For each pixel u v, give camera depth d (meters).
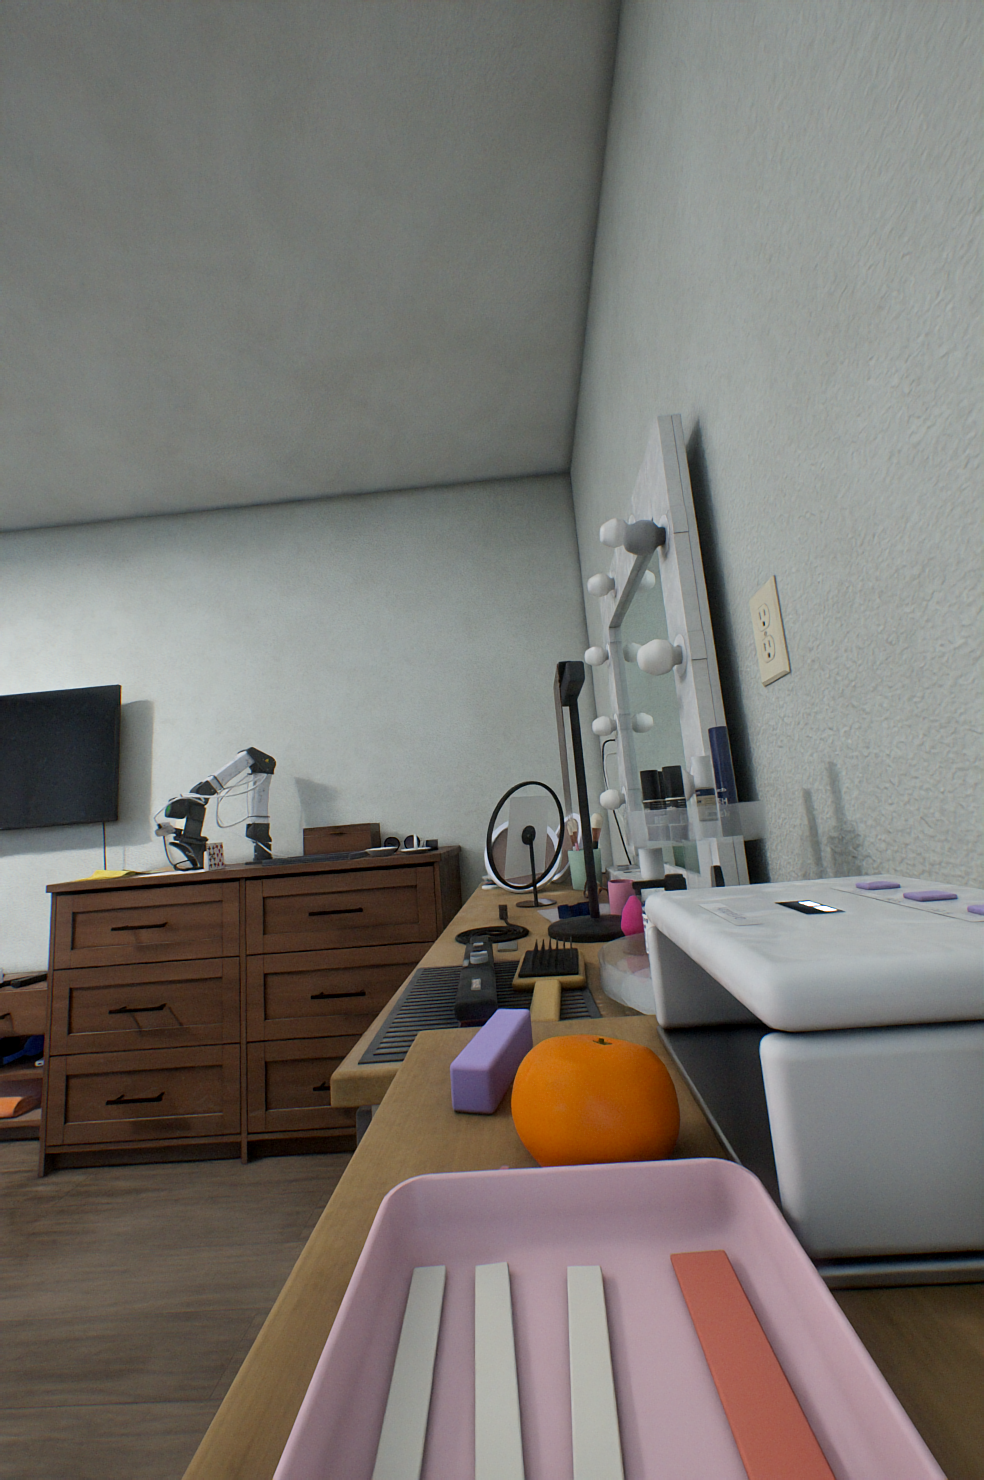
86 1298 1.194
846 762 0.521
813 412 0.524
